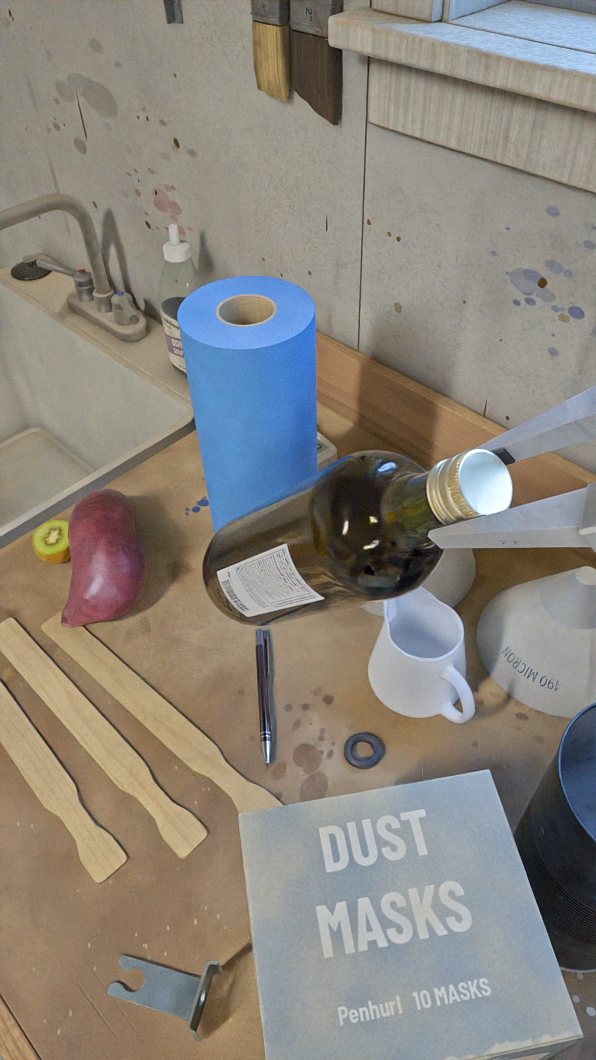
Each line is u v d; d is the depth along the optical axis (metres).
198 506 0.807
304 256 0.824
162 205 0.968
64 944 0.516
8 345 1.332
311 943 0.356
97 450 1.302
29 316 1.216
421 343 0.769
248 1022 0.482
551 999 0.337
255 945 0.356
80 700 0.644
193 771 0.599
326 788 0.588
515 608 0.647
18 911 0.531
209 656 0.675
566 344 0.644
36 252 1.335
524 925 0.359
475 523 0.322
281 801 0.582
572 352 0.644
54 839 0.566
